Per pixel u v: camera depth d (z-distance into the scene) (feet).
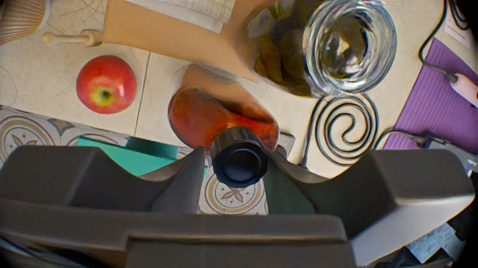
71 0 0.816
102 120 1.019
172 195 0.265
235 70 1.027
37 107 0.945
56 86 0.928
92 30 0.836
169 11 0.872
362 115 1.227
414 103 1.245
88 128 3.597
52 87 0.926
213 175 4.303
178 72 0.994
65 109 0.971
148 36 0.918
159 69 0.976
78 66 0.915
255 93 1.085
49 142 3.570
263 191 4.634
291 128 1.187
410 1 1.021
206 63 0.998
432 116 1.303
